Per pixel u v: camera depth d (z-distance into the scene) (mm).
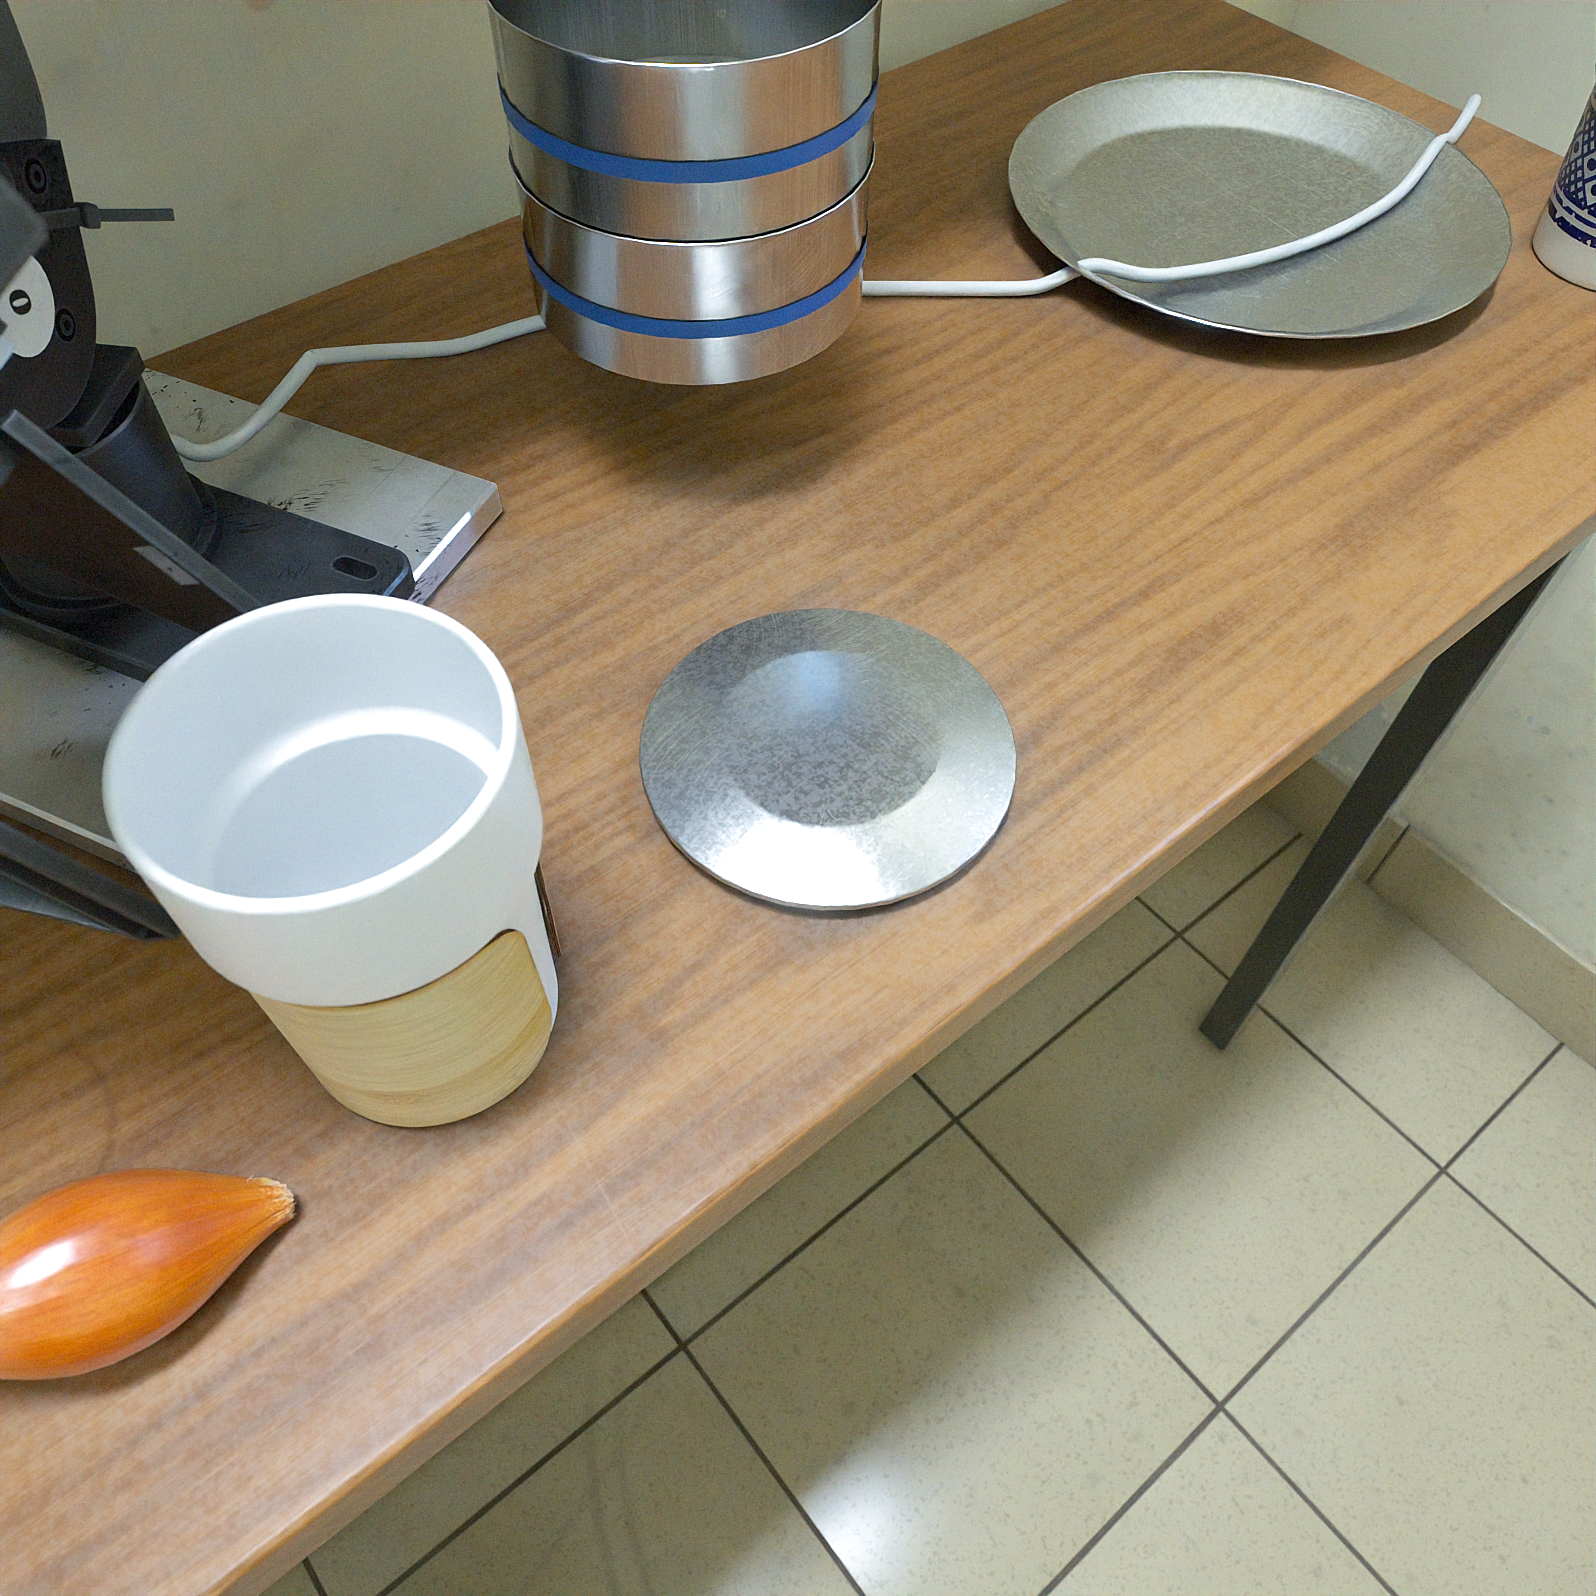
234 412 476
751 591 447
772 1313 1032
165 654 392
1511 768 1083
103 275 505
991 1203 1087
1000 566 456
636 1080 340
